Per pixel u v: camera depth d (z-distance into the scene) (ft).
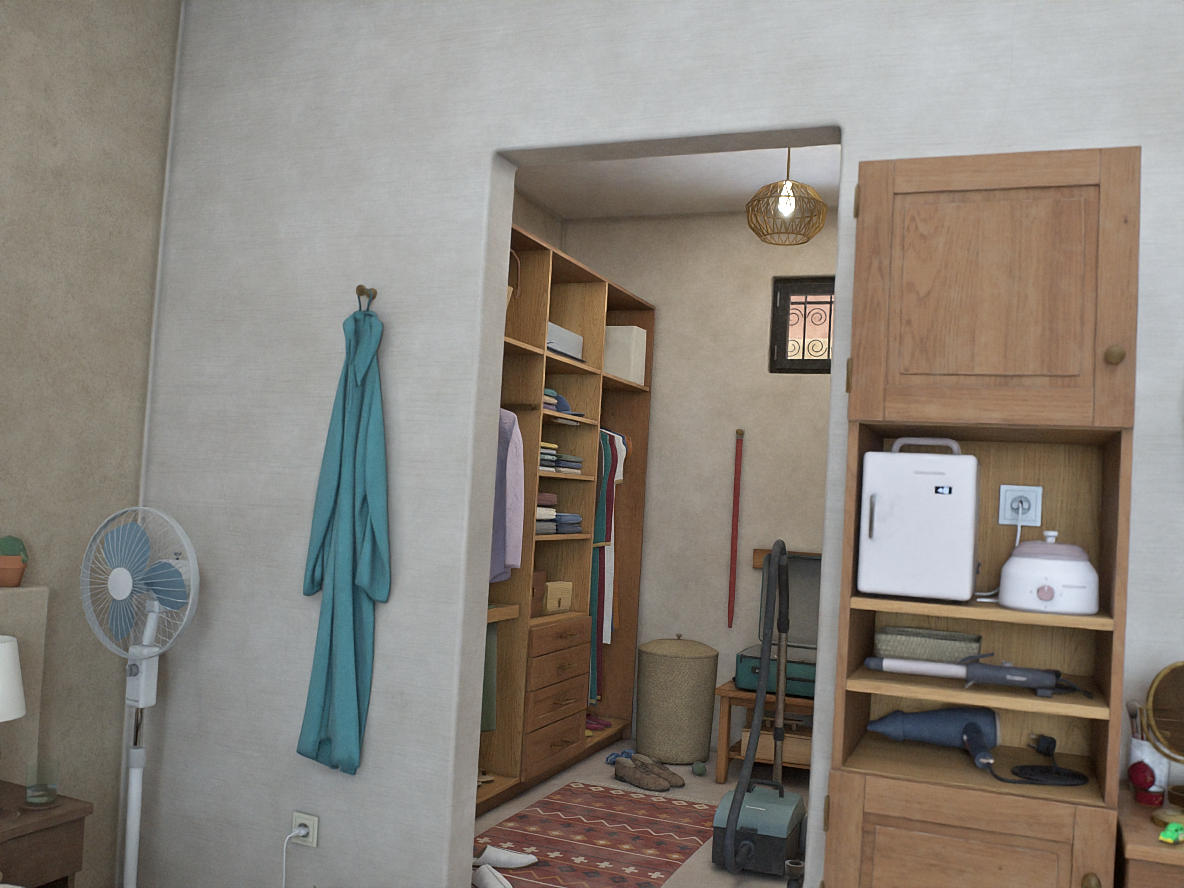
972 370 5.999
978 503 6.571
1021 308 5.916
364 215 9.358
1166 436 6.809
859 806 6.079
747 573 17.468
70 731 9.469
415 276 9.111
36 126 8.891
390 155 9.292
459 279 8.939
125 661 10.054
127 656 8.859
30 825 7.162
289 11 9.845
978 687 6.190
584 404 16.183
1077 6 7.174
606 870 11.498
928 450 7.349
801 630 16.911
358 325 9.228
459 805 8.810
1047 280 5.871
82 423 9.488
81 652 9.563
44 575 9.162
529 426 14.201
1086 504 6.935
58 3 9.025
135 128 9.907
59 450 9.265
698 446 17.930
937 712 6.870
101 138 9.541
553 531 14.950
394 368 9.134
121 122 9.747
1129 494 5.701
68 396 9.333
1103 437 6.270
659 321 18.341
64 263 9.231
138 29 9.875
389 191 9.272
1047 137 7.203
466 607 8.802
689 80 8.249
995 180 6.003
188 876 9.674
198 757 9.707
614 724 17.611
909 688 6.096
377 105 9.382
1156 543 6.793
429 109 9.166
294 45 9.794
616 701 18.092
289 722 9.333
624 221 18.712
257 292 9.770
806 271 17.400
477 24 9.033
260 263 9.779
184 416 10.019
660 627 17.989
